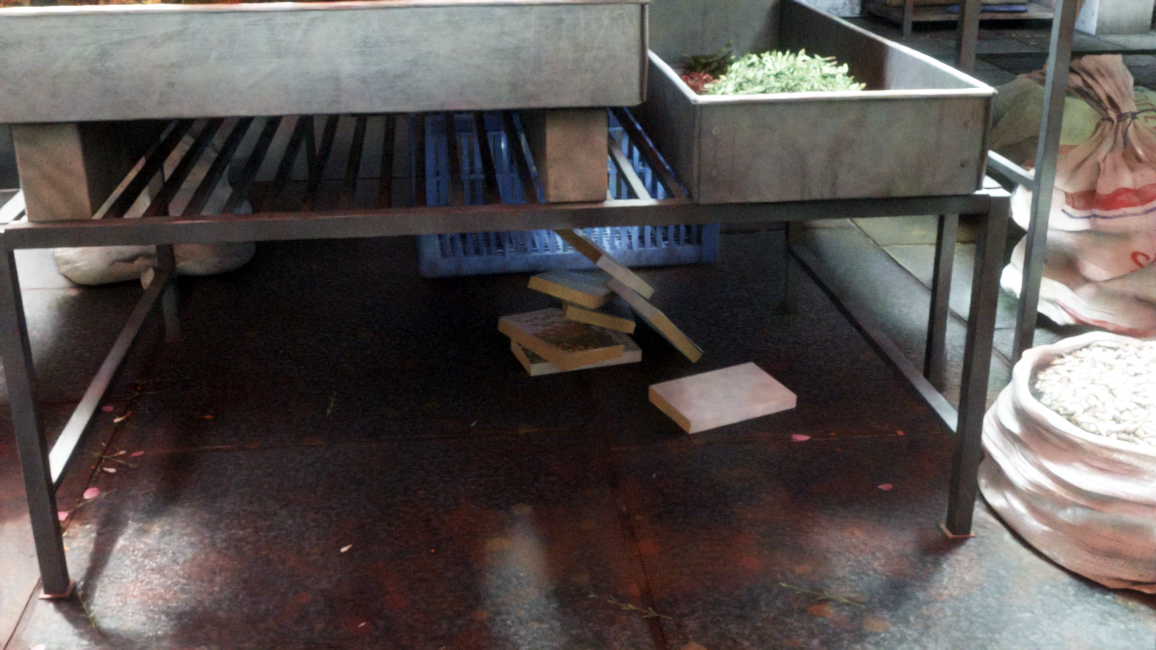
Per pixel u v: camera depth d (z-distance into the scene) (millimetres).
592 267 2312
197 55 1158
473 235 2488
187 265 2227
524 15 1179
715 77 1842
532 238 2480
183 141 2306
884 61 1526
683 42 1967
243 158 3109
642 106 1539
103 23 1138
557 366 1853
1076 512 1377
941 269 1727
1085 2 4921
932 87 1383
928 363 1779
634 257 2317
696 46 1971
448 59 1186
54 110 1161
